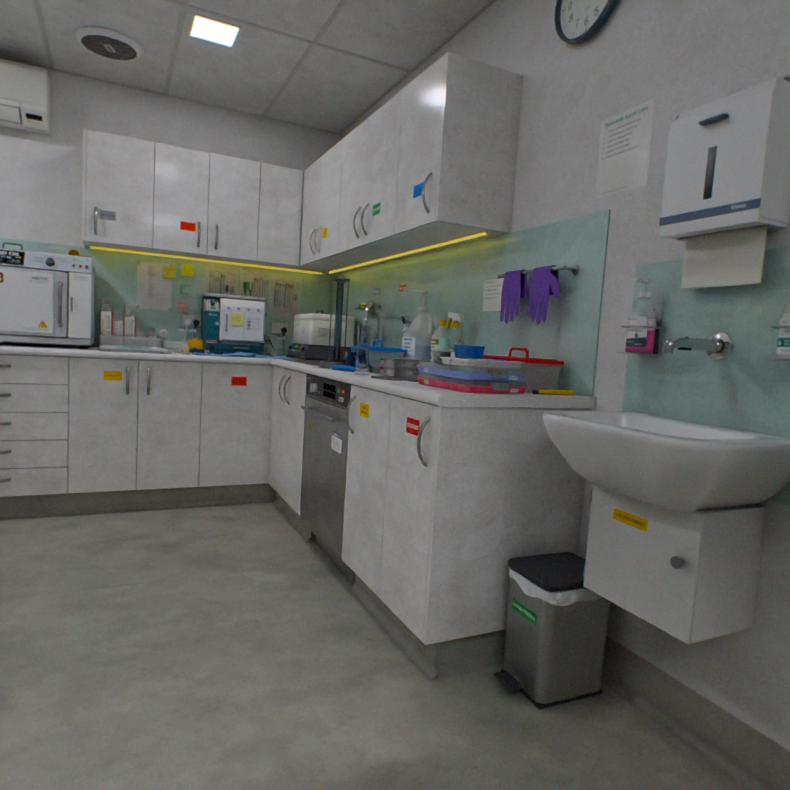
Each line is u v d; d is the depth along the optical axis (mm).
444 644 1817
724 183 1386
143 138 3614
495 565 1813
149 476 3218
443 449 1682
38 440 2968
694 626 1326
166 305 3772
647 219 1726
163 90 3573
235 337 3692
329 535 2512
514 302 2178
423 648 1871
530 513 1851
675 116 1525
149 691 1636
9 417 2901
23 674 1679
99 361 3047
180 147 3412
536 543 1876
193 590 2291
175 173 3415
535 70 2202
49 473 3005
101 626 1974
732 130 1370
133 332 3534
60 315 2967
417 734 1525
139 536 2848
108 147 3253
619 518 1508
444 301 2776
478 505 1759
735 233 1439
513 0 2332
